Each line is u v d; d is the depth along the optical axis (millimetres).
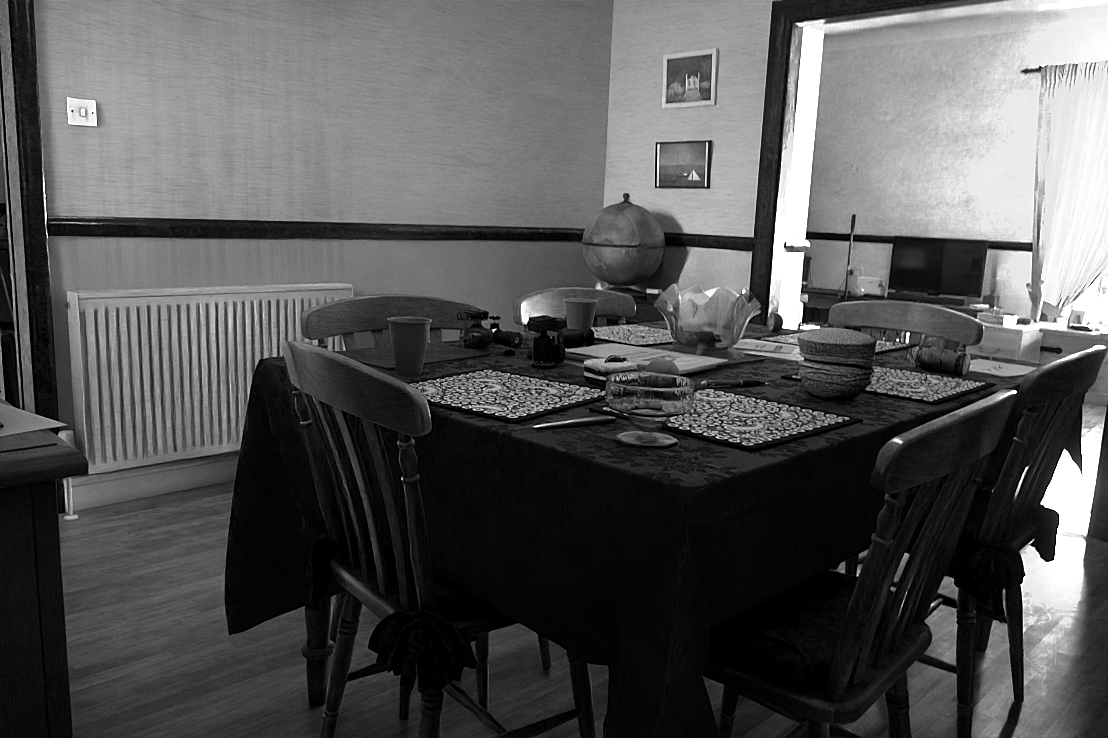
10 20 2627
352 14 3417
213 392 3119
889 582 1150
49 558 757
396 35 3570
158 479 3147
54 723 781
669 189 4289
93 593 2356
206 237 3150
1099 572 2788
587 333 2080
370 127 3552
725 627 1262
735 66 3960
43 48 2700
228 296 3105
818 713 1150
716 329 1981
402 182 3701
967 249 6566
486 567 1300
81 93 2794
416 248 3805
